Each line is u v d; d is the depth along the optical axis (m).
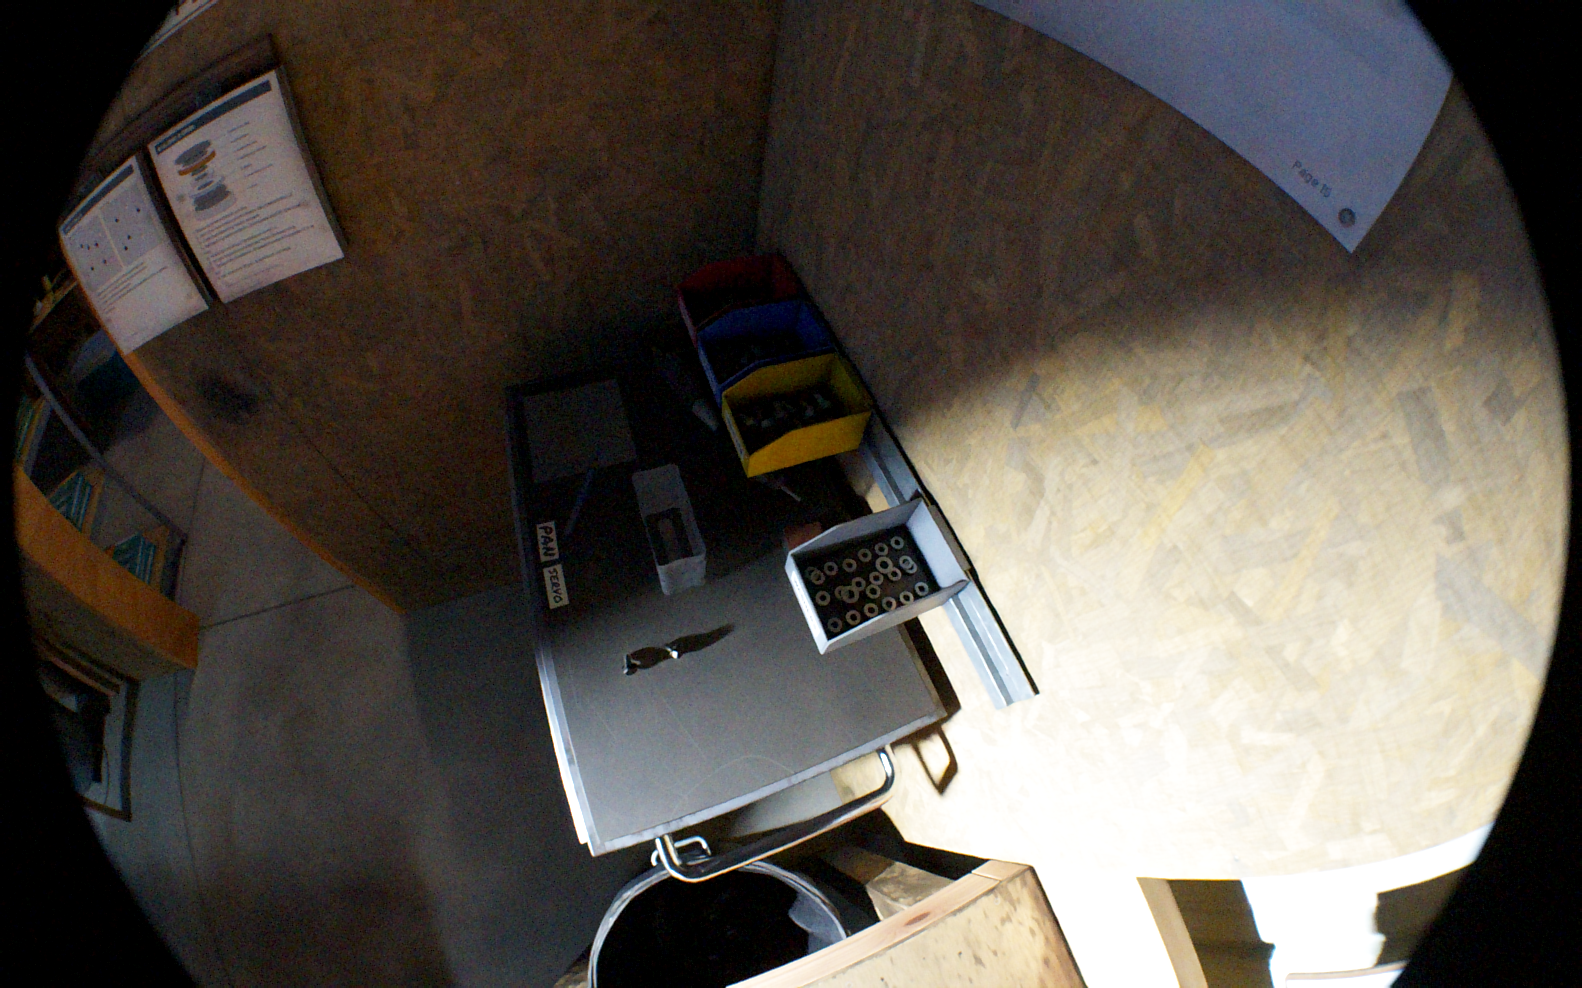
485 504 1.164
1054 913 0.725
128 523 1.266
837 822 0.568
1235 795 0.261
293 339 0.621
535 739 1.298
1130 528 0.328
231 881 0.792
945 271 0.443
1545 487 0.068
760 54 0.597
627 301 0.872
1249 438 0.233
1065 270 0.324
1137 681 0.343
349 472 0.890
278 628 1.283
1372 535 0.171
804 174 0.634
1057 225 0.317
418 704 1.280
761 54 0.598
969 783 0.627
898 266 0.507
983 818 0.609
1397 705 0.154
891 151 0.458
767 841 0.548
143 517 1.307
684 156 0.691
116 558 0.990
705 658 0.589
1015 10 0.268
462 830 1.124
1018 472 0.425
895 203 0.479
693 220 0.789
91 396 1.359
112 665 0.843
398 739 1.213
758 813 1.285
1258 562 0.240
